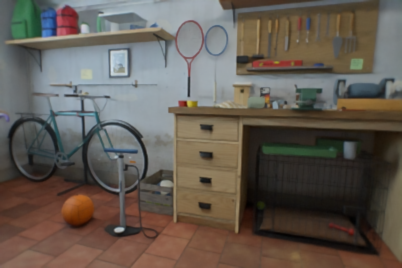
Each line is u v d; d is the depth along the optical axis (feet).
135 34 6.903
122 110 8.346
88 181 9.025
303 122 4.849
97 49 8.368
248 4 6.460
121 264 4.455
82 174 9.173
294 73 6.479
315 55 6.271
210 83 7.281
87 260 4.550
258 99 5.194
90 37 7.279
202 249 4.955
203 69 7.298
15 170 9.255
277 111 4.869
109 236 5.377
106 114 8.565
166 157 8.032
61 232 5.501
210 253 4.825
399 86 5.688
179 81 7.574
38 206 6.826
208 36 7.144
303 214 6.068
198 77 7.371
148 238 5.326
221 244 5.139
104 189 7.622
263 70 6.714
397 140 4.960
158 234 5.500
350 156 4.846
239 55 6.865
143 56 7.851
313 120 4.787
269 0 6.179
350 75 6.138
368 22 5.833
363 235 5.476
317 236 5.231
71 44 8.219
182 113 5.506
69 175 9.381
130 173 8.550
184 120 5.632
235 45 6.932
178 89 7.616
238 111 5.111
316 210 6.738
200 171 5.660
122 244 5.084
